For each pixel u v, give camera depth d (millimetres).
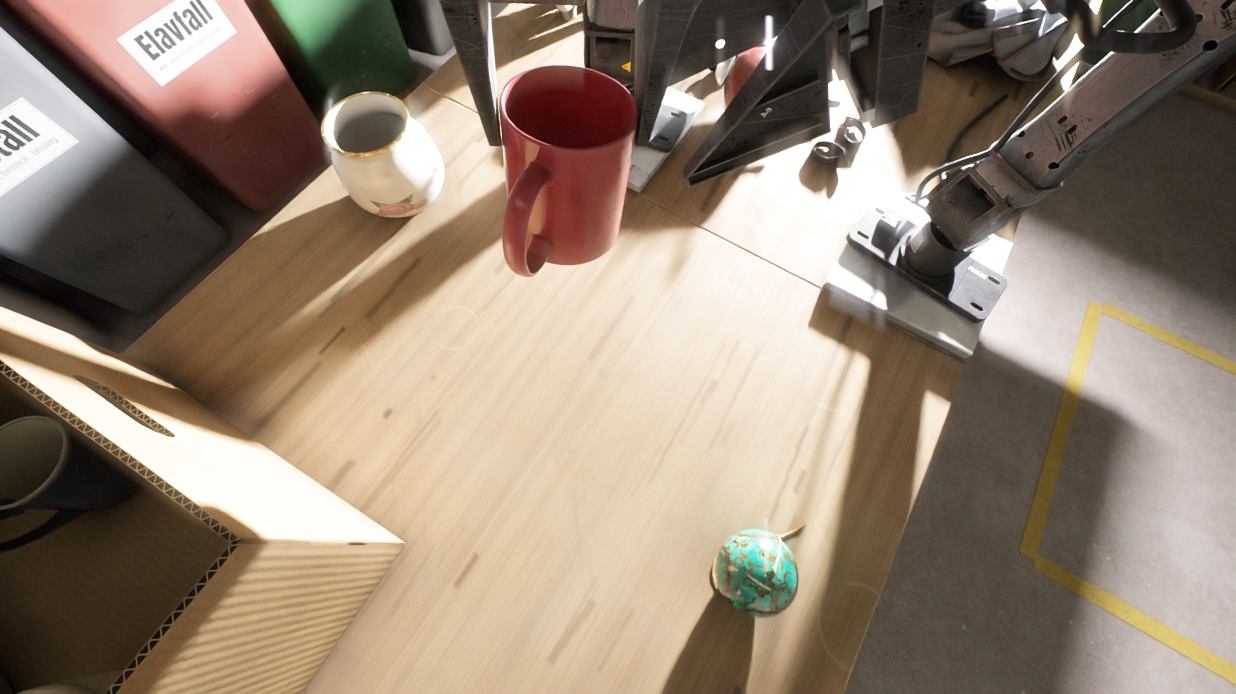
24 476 461
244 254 624
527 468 528
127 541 488
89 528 492
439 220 649
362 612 473
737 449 540
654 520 510
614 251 636
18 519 494
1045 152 432
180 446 362
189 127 1387
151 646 255
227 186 1591
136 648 453
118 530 492
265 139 1591
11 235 1194
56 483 426
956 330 583
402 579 485
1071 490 1411
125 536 490
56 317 1369
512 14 809
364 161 548
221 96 1417
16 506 415
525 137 264
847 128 725
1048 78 773
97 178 1277
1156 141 1934
